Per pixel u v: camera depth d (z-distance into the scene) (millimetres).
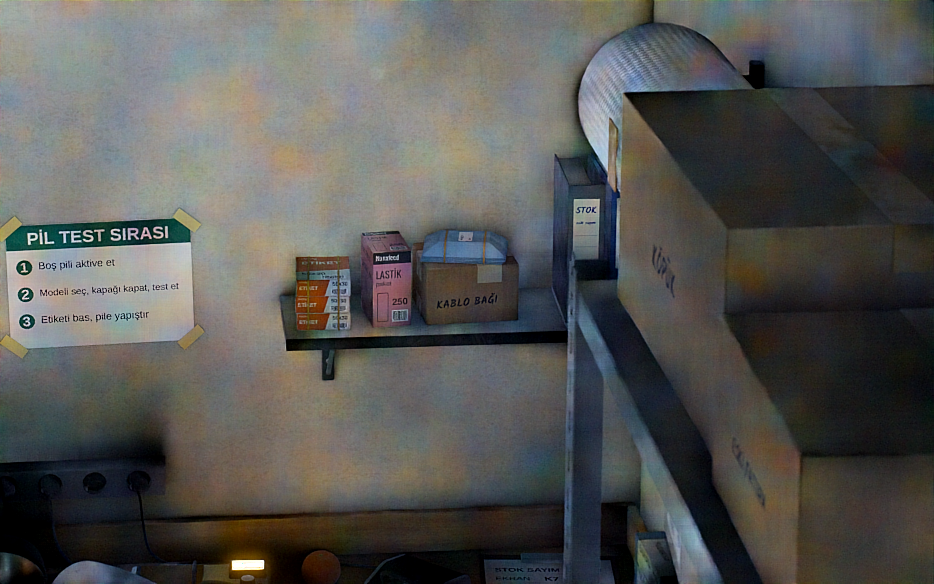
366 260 3985
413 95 4044
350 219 4085
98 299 4073
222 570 4052
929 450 1674
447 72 4041
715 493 1938
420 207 4091
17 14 3949
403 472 4200
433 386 4168
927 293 1959
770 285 1944
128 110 4004
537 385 4186
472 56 4038
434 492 4214
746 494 1830
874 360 1829
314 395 4152
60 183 4022
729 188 2028
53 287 4061
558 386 4190
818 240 1939
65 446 4130
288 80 4018
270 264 4090
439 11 4015
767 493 1762
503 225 4113
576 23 4042
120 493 4117
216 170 4042
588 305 2338
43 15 3954
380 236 4005
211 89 4009
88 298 4071
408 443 4189
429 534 4201
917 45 2659
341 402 4159
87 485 4126
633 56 3166
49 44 3966
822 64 3035
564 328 3961
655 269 2176
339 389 4154
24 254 4043
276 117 4031
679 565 2277
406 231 4099
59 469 4100
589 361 2429
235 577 4023
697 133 2181
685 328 2080
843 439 1690
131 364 4108
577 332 2420
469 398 4180
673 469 1980
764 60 3322
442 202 4093
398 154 4066
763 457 1772
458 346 4156
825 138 2168
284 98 4025
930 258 1952
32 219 4032
